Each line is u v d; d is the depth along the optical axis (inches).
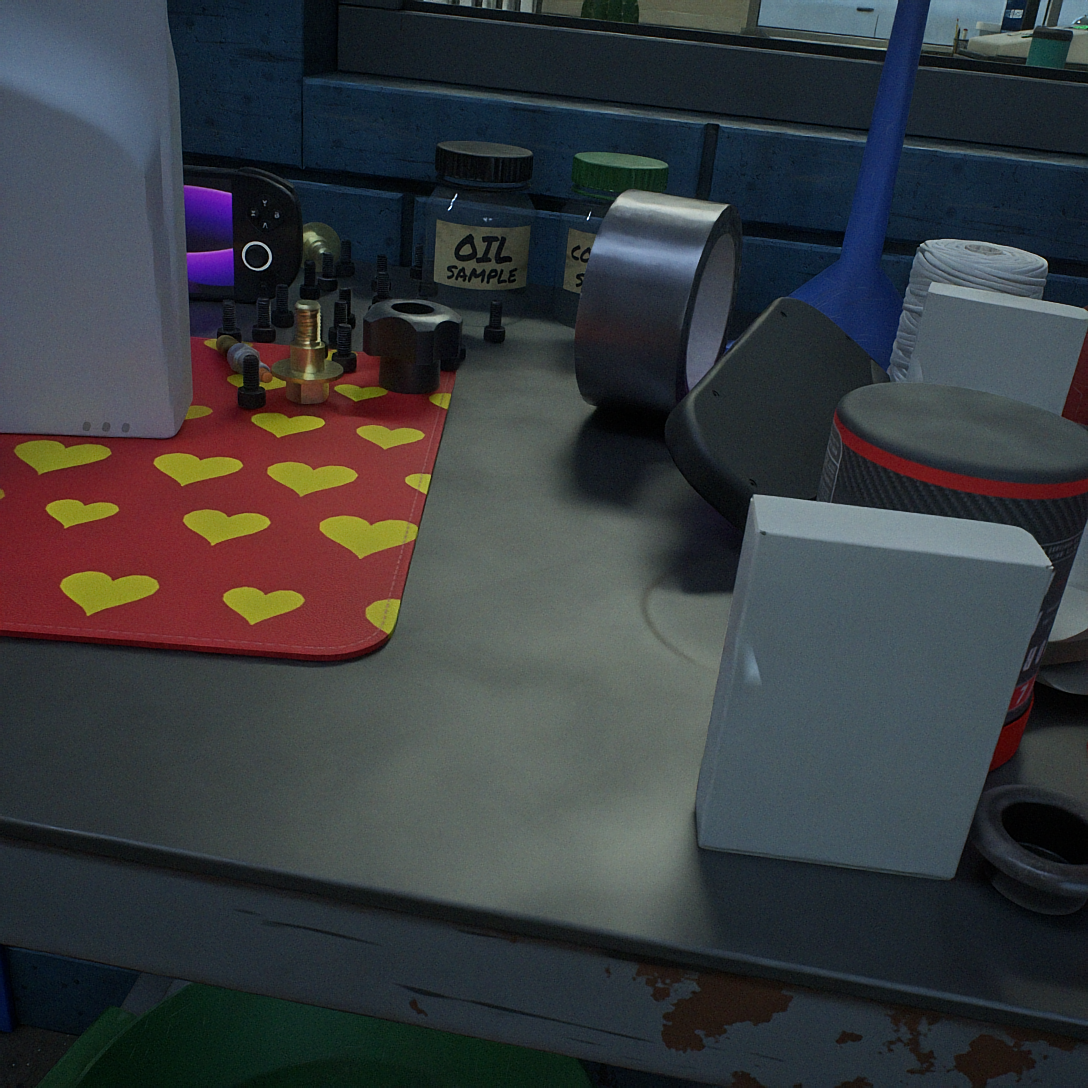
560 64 32.16
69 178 17.38
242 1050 37.29
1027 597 10.05
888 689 10.57
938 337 19.39
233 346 22.58
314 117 31.11
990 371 19.27
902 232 30.02
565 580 16.45
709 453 17.13
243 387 21.14
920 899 11.20
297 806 11.58
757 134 29.55
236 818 11.34
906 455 11.70
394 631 14.77
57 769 11.75
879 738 10.80
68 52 16.98
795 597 10.25
